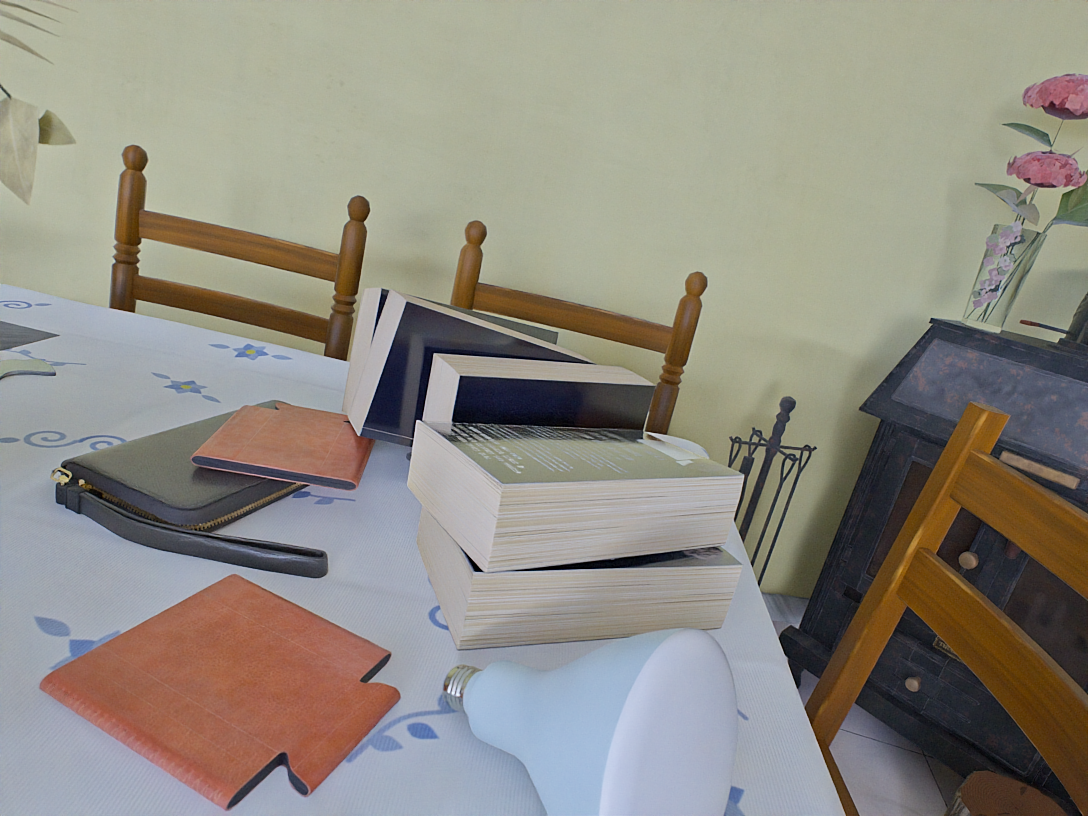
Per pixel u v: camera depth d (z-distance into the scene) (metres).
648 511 0.382
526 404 0.492
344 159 1.385
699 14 1.371
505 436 0.405
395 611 0.377
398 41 1.326
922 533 0.727
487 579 0.347
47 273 1.391
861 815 1.294
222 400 0.599
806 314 1.613
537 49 1.359
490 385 0.471
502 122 1.397
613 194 1.470
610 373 0.550
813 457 1.745
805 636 1.584
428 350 0.504
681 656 0.241
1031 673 0.577
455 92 1.368
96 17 1.254
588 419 0.526
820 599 1.556
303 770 0.260
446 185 1.425
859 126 1.482
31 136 0.243
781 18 1.391
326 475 0.442
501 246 1.479
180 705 0.275
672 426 1.670
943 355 1.350
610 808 0.211
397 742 0.293
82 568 0.353
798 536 1.821
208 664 0.299
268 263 1.073
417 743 0.295
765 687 0.377
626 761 0.214
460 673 0.312
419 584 0.405
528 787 0.286
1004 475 0.656
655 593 0.394
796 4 1.385
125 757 0.258
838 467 1.764
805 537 1.824
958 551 1.335
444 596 0.383
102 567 0.357
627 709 0.221
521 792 0.282
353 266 1.042
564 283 1.522
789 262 1.566
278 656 0.313
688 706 0.237
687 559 0.406
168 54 1.288
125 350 0.662
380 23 1.312
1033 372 1.245
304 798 0.258
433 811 0.265
